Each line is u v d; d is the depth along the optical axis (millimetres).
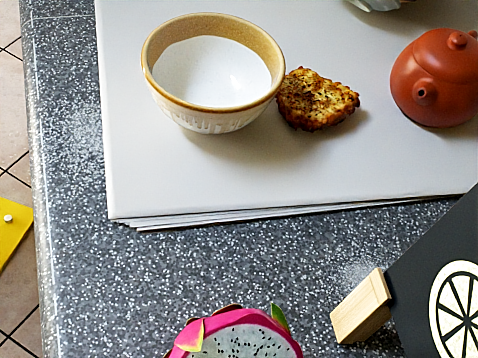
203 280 528
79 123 612
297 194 580
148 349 489
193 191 571
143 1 715
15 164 1670
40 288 520
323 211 581
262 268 541
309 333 510
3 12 2004
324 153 612
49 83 638
